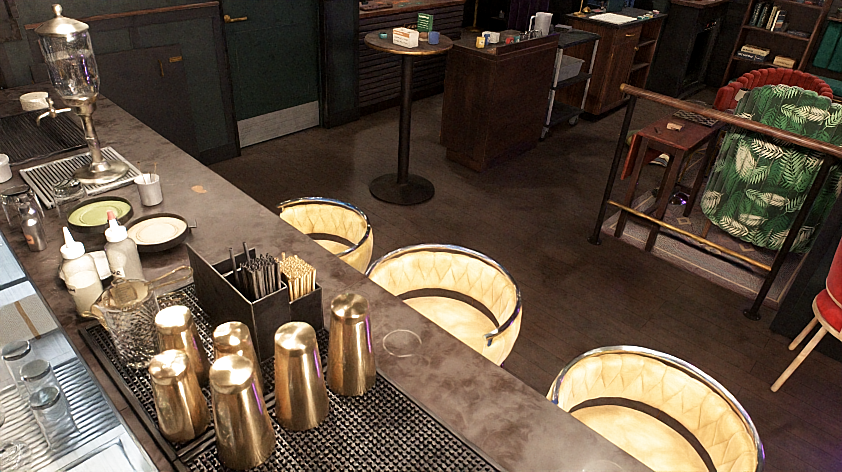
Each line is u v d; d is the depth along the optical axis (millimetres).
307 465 839
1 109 2003
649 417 1293
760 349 2674
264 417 811
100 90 3226
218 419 776
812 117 2672
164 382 792
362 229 1972
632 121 5337
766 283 2769
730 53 6298
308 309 1029
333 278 1245
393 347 1071
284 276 1002
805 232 2966
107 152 1707
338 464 838
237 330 878
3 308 1503
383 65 4952
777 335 2769
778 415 2324
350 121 4903
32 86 2230
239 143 4155
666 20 5607
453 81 4009
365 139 4602
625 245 3421
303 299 1008
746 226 3093
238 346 857
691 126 3230
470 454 871
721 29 6270
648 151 3414
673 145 2990
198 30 3571
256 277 917
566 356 2573
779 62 5798
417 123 4970
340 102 4733
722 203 3195
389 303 1182
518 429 922
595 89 5077
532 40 3892
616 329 2751
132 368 979
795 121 2728
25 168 1616
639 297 2982
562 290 3000
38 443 1171
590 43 4945
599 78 5009
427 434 897
